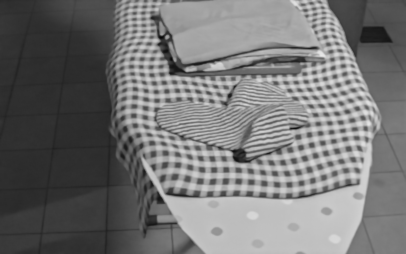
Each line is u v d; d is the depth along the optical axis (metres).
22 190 2.181
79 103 2.556
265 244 0.843
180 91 1.098
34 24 3.027
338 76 1.134
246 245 0.841
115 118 1.052
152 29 1.252
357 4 2.470
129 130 1.015
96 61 2.784
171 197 0.908
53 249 1.985
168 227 2.061
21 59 2.797
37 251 1.977
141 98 1.071
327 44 1.208
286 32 1.194
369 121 1.036
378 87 2.652
